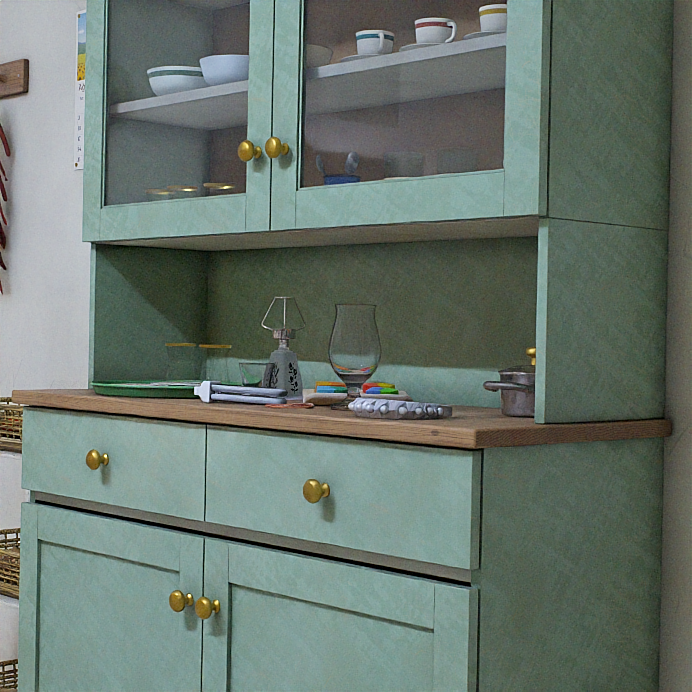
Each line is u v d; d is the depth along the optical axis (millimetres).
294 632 2042
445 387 2374
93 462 2357
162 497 2267
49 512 2515
